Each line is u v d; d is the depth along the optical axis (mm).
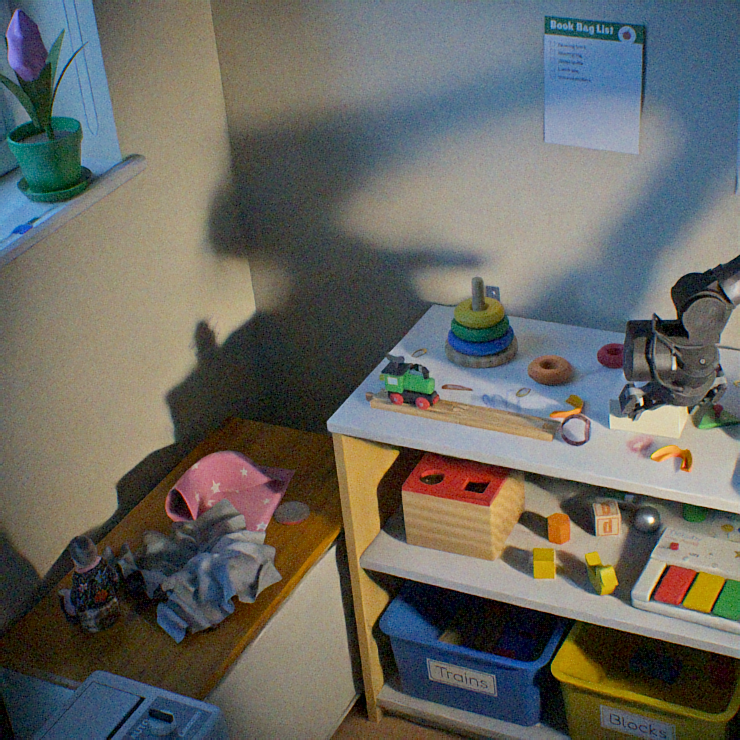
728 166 2076
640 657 2393
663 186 2139
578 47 2086
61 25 2120
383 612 2375
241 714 2075
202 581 2049
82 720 1782
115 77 2152
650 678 2376
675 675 2360
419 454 2404
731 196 2097
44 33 2143
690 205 2135
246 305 2606
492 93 2192
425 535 2244
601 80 2095
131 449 2350
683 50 2018
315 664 2272
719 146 2066
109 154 2205
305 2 2261
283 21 2297
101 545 2241
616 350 2197
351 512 2202
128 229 2245
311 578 2210
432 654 2305
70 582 2167
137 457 2369
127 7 2150
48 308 2099
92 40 2107
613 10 2036
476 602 2586
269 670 2133
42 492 2155
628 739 2204
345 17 2242
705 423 2014
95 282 2190
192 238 2412
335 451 2151
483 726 2323
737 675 2362
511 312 2381
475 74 2189
